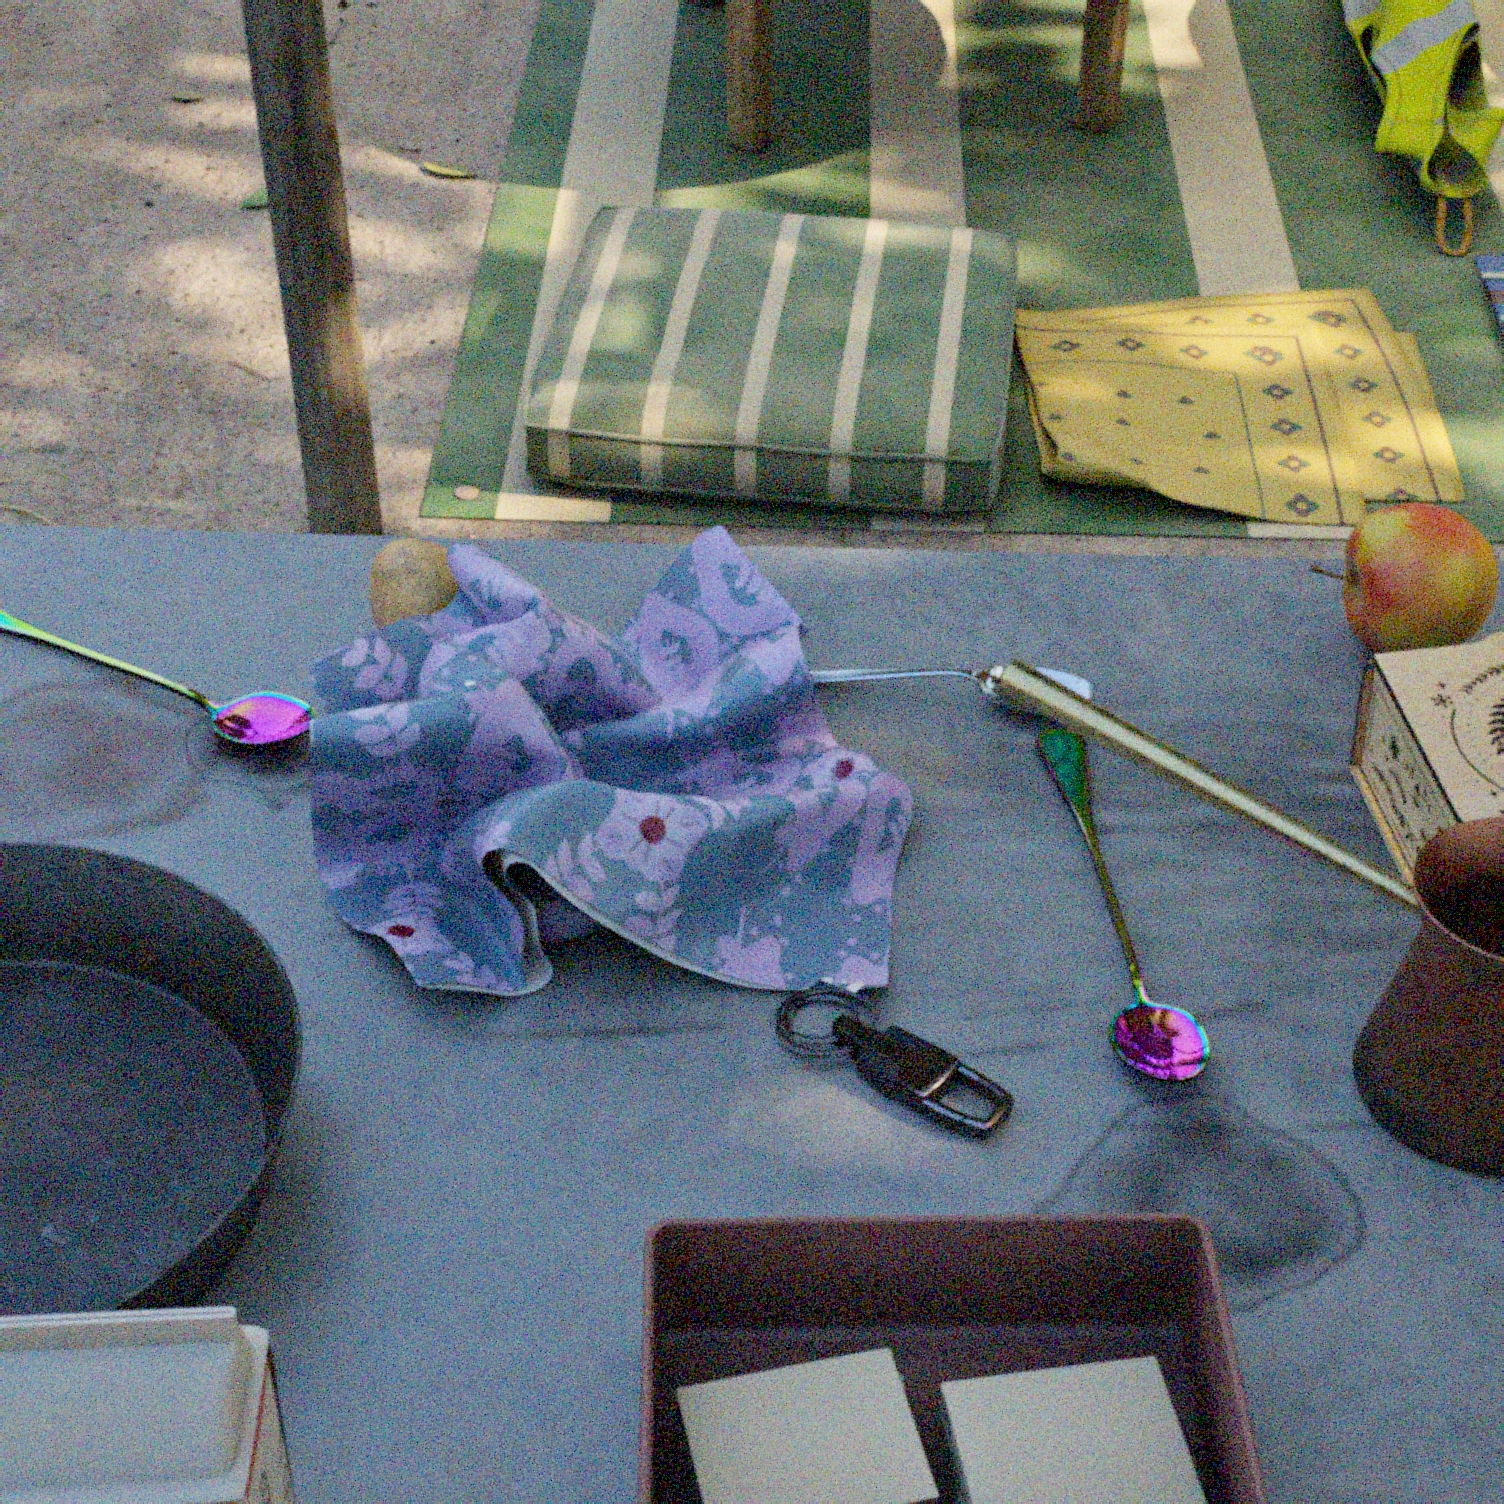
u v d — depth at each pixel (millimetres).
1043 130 3101
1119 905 901
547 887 860
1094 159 3042
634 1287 767
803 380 2453
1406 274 2829
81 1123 812
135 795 942
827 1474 685
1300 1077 838
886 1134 816
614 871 837
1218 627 1031
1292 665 1012
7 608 1031
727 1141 813
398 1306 761
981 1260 735
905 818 915
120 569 1053
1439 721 897
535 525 2435
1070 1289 744
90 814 933
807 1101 826
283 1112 773
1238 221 2924
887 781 912
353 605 1036
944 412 2425
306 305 2209
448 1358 747
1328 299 2782
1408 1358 752
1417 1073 804
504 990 857
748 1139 813
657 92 3170
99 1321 558
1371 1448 728
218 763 957
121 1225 780
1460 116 2983
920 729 978
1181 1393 737
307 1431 728
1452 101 3120
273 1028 811
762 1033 850
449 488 2477
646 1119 820
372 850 903
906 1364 743
